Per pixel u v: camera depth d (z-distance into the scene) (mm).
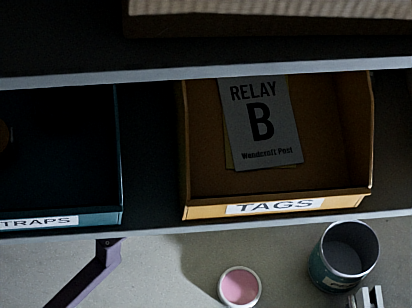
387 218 1555
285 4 597
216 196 858
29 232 882
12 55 610
